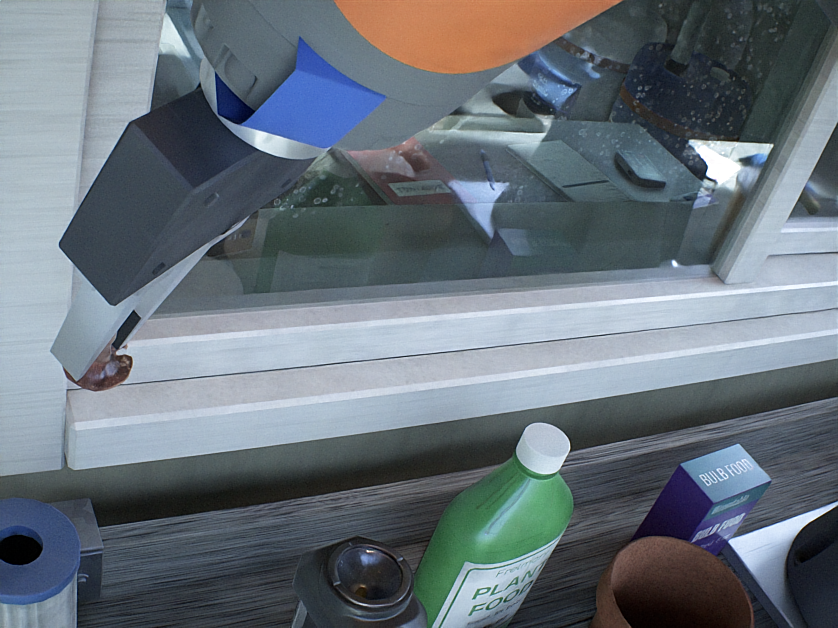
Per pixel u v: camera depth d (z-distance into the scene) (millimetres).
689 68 2831
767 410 1127
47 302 594
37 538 480
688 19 2651
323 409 747
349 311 762
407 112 290
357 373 772
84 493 736
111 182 319
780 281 990
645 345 905
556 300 848
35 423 655
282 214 921
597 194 1711
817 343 1024
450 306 801
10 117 503
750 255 933
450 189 1578
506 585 713
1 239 550
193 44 3582
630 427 1010
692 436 962
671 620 808
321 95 274
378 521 808
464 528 670
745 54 2889
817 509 1002
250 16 269
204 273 753
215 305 726
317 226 920
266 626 749
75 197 555
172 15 3758
